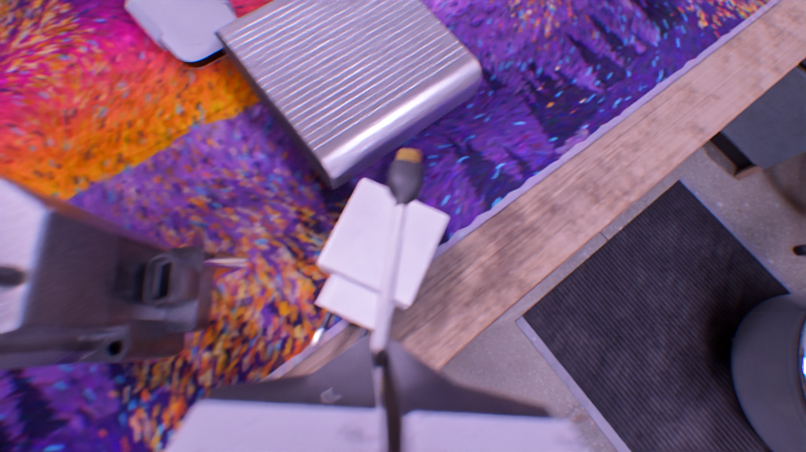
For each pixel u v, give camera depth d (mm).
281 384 90
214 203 209
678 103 255
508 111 242
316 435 72
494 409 91
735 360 870
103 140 215
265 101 212
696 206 1083
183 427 70
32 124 215
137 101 224
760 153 1012
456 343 199
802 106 882
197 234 202
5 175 205
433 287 206
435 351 197
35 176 206
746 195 1109
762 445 908
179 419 178
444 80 206
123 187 208
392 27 214
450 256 212
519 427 83
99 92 224
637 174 237
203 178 213
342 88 200
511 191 226
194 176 213
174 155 216
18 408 174
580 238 221
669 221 1063
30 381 178
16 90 220
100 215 203
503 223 220
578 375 922
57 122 216
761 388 803
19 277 109
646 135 246
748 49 274
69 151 212
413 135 219
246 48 202
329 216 212
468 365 911
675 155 243
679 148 245
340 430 74
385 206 188
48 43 231
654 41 268
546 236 220
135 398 179
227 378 184
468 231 216
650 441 891
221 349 188
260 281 199
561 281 988
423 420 80
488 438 78
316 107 194
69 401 177
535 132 239
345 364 109
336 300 180
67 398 177
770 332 820
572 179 232
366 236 183
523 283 211
